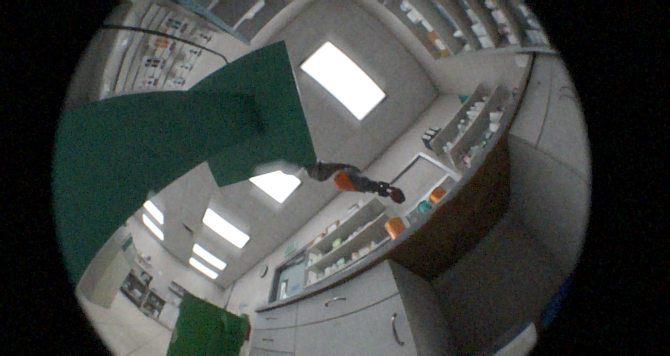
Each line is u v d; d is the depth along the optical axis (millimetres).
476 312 318
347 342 336
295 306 656
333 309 495
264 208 2663
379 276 468
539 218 186
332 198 2585
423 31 882
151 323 853
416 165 1486
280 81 311
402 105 1914
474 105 922
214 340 468
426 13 588
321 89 1845
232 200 2590
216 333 520
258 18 747
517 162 283
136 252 786
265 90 319
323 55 1637
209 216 2795
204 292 3696
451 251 542
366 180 848
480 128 854
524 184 273
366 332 330
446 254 548
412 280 509
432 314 384
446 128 1134
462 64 915
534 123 148
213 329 530
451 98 1486
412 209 1183
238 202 2609
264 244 3095
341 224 1591
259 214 2724
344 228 1617
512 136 258
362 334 332
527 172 234
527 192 261
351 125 2065
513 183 357
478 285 417
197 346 359
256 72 297
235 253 3302
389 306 354
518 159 270
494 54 427
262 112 343
